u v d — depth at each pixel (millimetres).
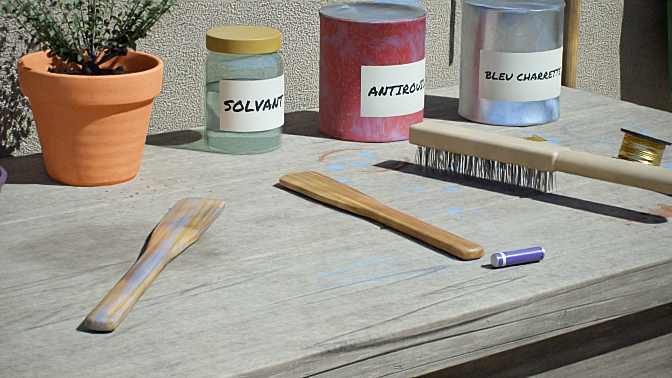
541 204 1431
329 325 1143
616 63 2093
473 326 1180
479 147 1477
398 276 1244
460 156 1508
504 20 1671
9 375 1050
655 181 1376
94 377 1048
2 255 1279
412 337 1146
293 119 1716
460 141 1488
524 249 1273
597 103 1805
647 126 1707
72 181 1464
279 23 1759
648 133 1679
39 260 1269
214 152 1584
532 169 1477
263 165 1541
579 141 1643
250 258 1285
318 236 1336
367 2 1691
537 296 1214
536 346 1279
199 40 1702
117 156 1459
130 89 1432
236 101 1559
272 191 1459
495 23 1675
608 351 1333
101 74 1472
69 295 1194
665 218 1396
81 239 1320
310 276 1241
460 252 1280
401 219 1350
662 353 1376
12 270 1245
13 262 1263
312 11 1782
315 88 1808
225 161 1553
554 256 1294
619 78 2103
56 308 1168
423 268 1262
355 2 1691
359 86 1614
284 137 1643
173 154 1575
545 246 1318
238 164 1544
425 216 1392
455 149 1493
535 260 1276
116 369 1062
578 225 1374
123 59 1528
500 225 1371
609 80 2092
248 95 1558
